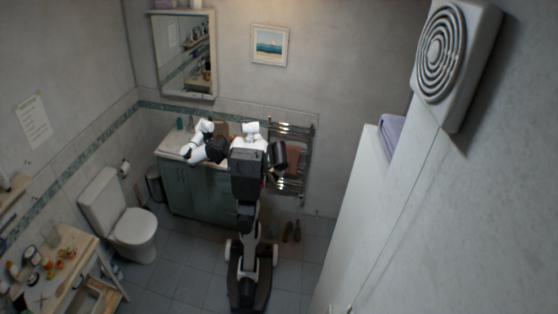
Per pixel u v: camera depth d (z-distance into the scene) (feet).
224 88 7.419
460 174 1.023
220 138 4.967
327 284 4.075
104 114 6.316
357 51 6.303
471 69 0.883
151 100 7.937
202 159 4.982
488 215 0.804
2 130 3.246
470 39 0.856
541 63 0.585
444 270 1.040
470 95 0.939
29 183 3.967
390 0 5.484
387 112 7.081
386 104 6.955
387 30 5.880
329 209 9.511
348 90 6.922
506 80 0.756
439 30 1.083
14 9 3.094
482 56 0.843
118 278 6.538
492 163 0.814
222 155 4.763
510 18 0.725
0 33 2.910
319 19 6.023
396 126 2.507
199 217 8.537
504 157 0.750
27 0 3.330
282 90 7.215
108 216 6.283
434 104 1.141
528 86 0.644
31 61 3.714
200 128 5.659
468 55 0.875
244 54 6.781
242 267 6.684
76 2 4.610
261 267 7.288
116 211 6.662
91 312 4.884
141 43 6.901
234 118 7.902
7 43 3.095
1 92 3.133
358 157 3.188
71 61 4.826
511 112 0.726
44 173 4.375
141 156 8.586
